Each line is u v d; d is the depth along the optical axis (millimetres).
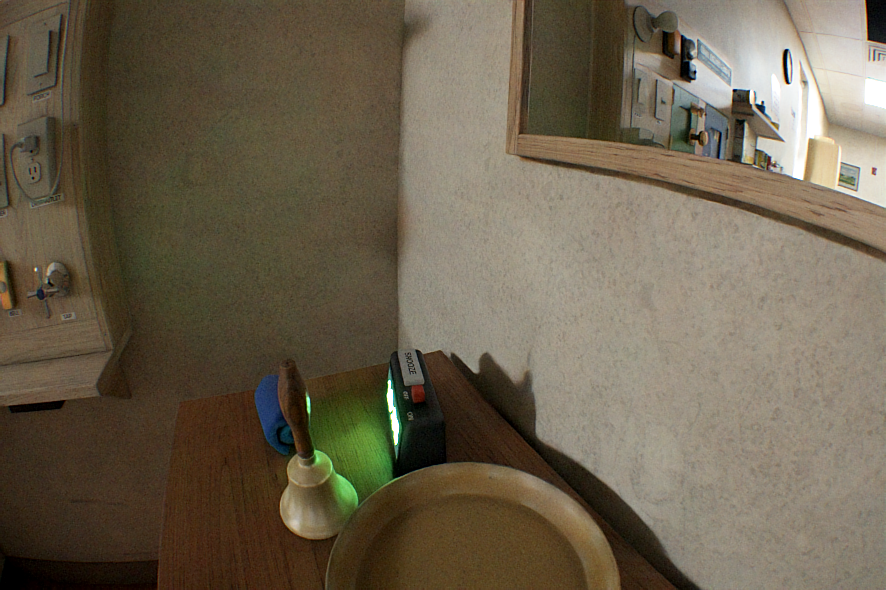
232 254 645
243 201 629
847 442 130
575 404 380
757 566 178
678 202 250
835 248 143
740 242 207
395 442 371
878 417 111
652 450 289
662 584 234
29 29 210
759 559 178
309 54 603
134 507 626
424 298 718
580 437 375
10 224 285
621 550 276
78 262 385
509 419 499
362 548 272
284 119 622
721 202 217
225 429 387
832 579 113
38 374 332
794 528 156
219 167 585
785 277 178
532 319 434
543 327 417
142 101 464
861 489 113
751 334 204
